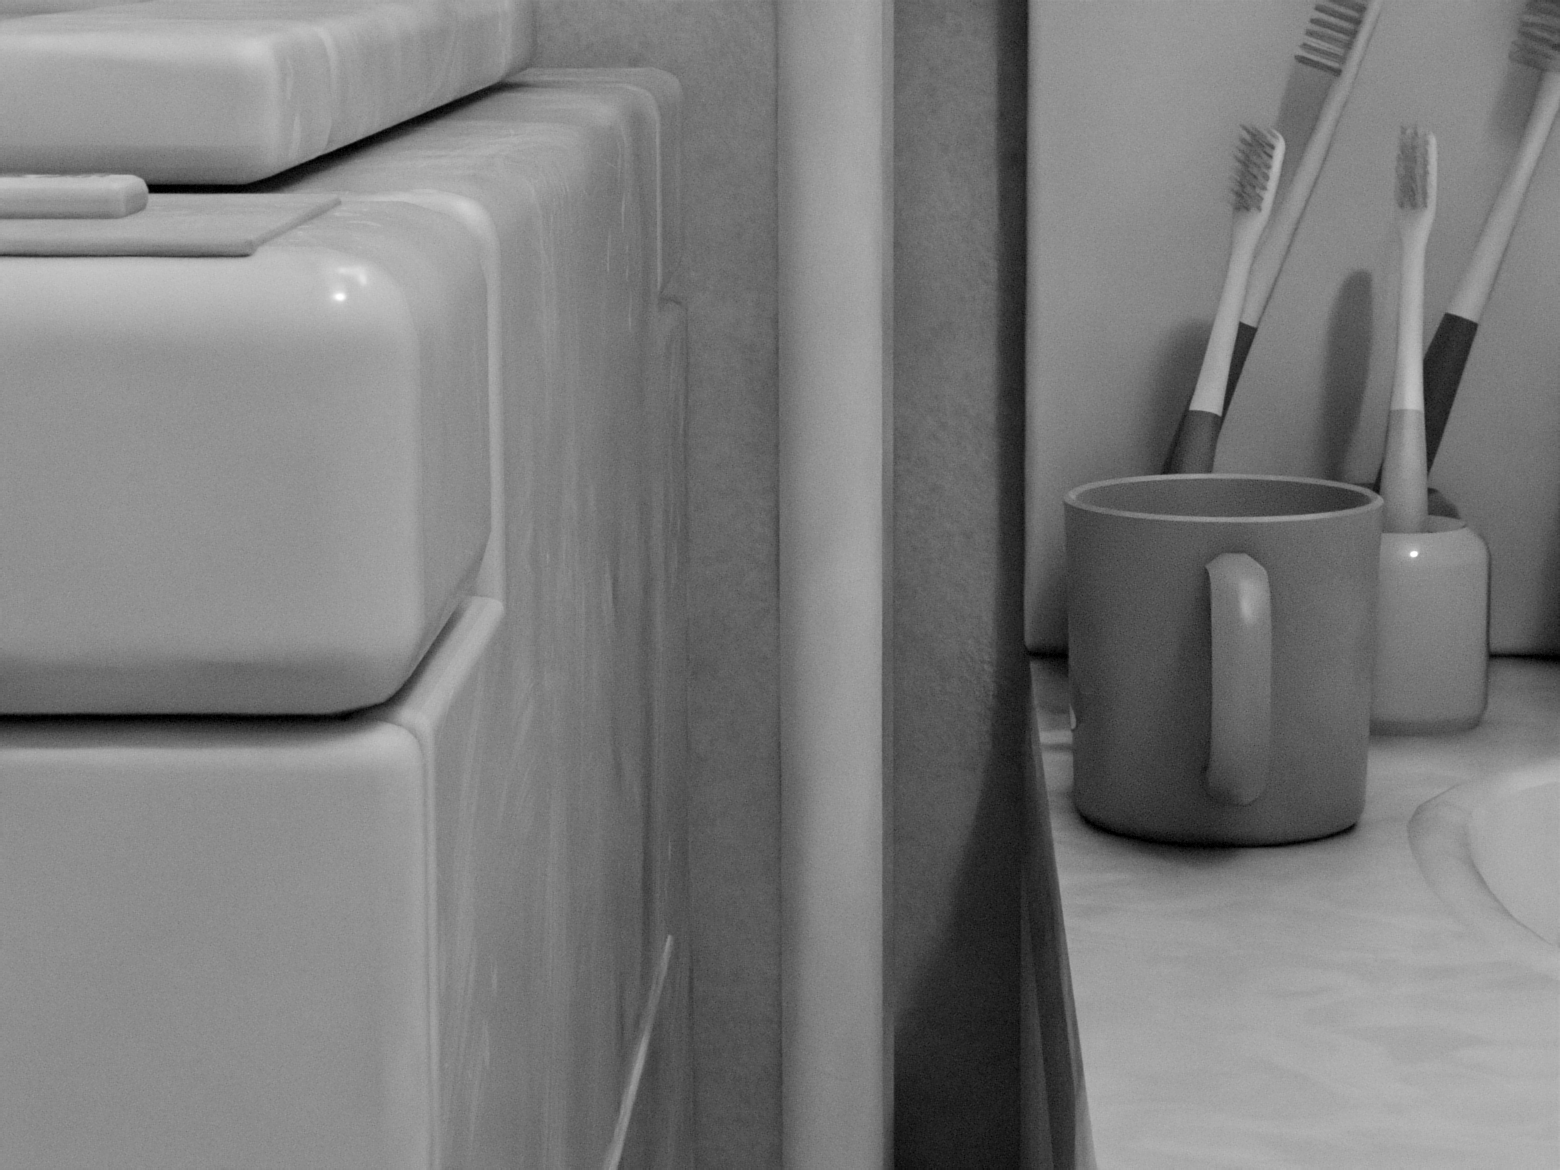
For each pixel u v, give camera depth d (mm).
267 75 594
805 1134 856
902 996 1157
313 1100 525
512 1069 634
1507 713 1035
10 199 541
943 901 1152
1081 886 856
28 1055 526
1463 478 1102
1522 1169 666
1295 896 847
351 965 522
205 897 521
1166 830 890
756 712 1146
